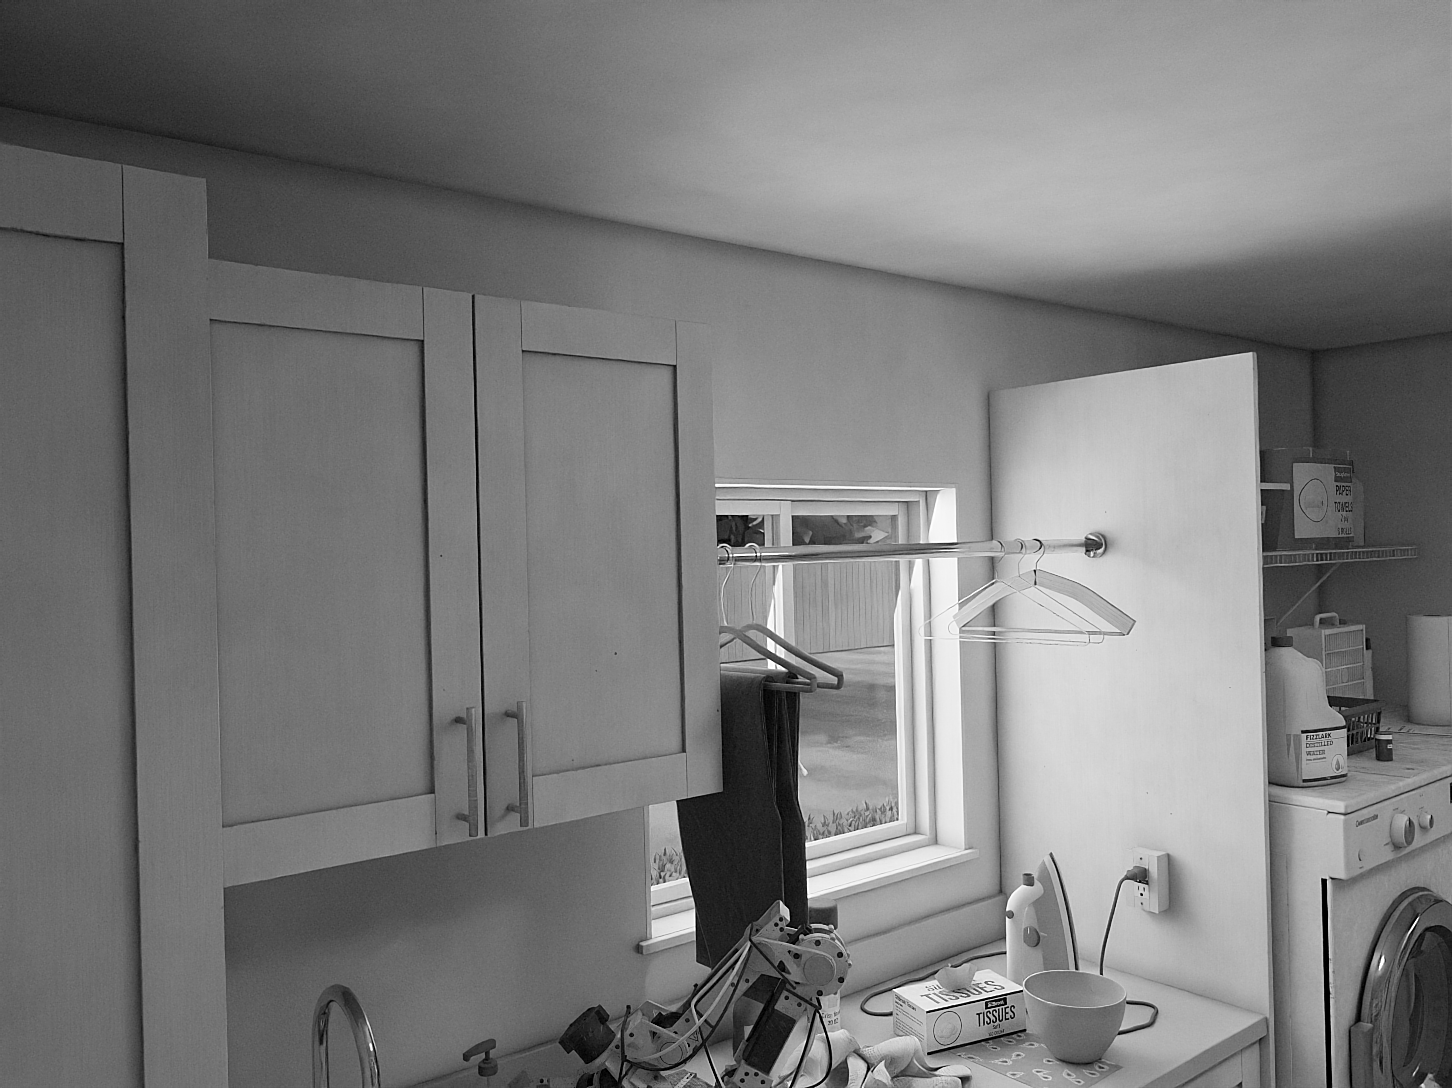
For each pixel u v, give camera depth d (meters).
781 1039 1.604
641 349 1.724
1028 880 2.306
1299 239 2.332
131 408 1.017
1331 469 3.236
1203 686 2.328
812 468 2.378
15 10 1.234
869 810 7.752
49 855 0.979
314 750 1.418
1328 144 1.765
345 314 1.444
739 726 1.807
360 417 1.461
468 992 1.879
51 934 0.979
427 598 1.514
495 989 1.910
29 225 0.971
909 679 2.733
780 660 1.755
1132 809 2.459
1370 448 3.657
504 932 1.922
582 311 1.661
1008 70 1.457
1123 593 2.466
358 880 1.768
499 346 1.577
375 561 1.471
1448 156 1.836
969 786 2.672
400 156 1.715
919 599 2.717
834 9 1.279
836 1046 1.977
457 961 1.868
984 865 2.701
